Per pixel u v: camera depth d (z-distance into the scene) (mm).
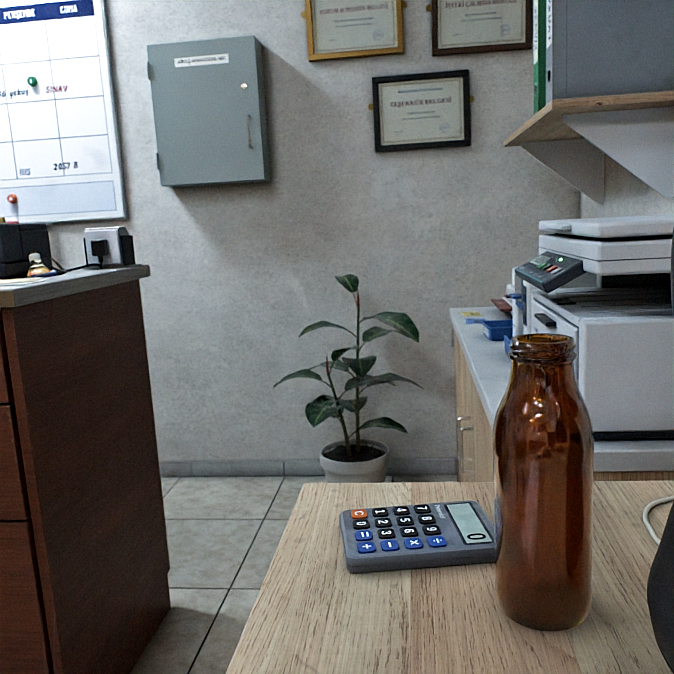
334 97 2451
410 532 587
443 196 2470
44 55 2535
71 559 1325
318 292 2591
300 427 2700
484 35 2347
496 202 2452
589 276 1282
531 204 2439
